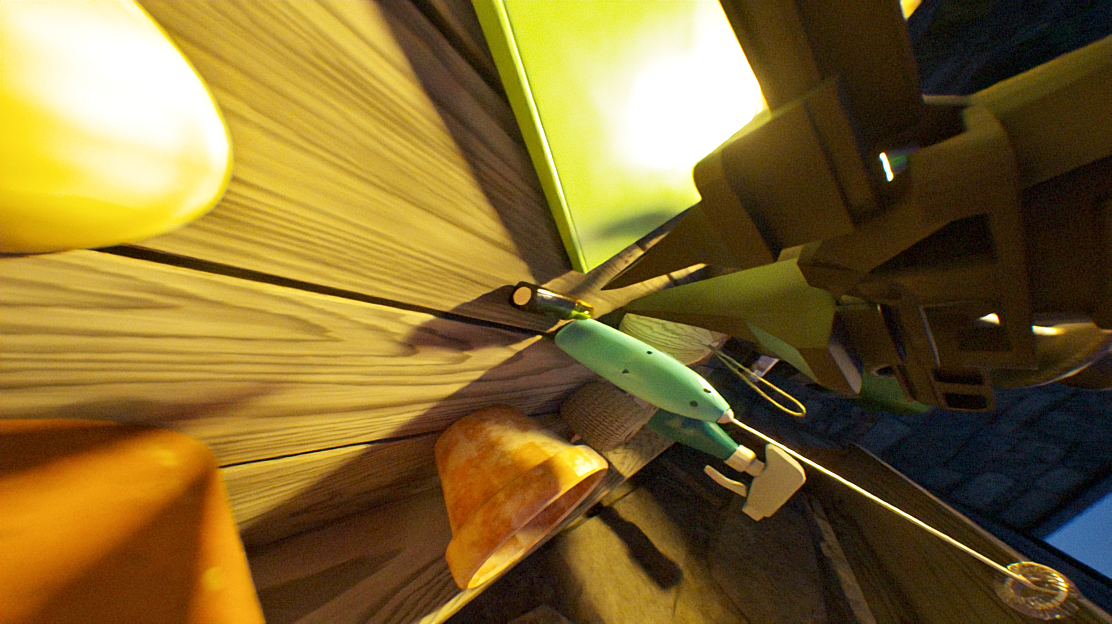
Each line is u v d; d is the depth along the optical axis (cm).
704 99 13.9
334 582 14.8
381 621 14.1
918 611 29.4
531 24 7.9
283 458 12.8
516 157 10.9
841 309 7.2
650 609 24.0
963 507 159.6
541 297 14.0
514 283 14.9
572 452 16.2
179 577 5.9
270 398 10.7
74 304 6.6
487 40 8.2
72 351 7.0
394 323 12.0
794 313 7.9
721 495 49.5
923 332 6.3
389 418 15.2
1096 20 171.9
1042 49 200.6
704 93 13.7
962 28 229.1
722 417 13.4
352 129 7.7
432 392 16.1
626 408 26.3
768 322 8.1
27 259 5.9
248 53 6.0
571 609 22.1
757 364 52.6
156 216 6.1
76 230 5.5
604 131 11.5
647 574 27.3
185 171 5.9
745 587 31.2
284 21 6.1
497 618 19.5
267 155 7.0
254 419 10.8
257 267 8.2
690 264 8.1
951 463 174.9
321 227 8.6
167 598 5.4
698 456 62.6
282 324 9.5
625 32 9.7
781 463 27.6
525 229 13.2
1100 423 151.2
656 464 52.5
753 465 29.2
